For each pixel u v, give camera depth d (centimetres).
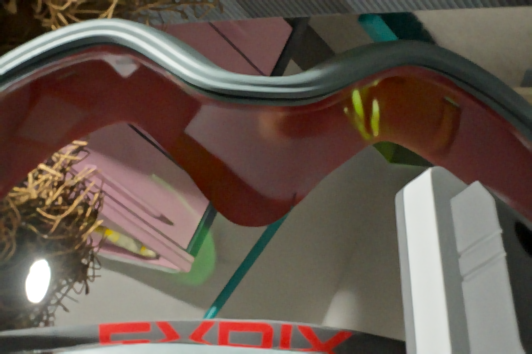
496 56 220.9
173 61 15.3
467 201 12.8
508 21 205.7
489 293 11.5
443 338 11.1
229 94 15.1
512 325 10.9
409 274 12.3
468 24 213.7
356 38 241.4
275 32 174.9
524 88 212.2
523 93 211.7
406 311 11.9
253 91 15.0
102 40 16.1
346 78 15.3
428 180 13.1
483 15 207.8
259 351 12.7
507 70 224.4
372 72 15.7
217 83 15.0
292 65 242.5
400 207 13.3
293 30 178.4
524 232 12.8
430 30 223.0
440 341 11.1
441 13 214.3
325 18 238.6
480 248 12.1
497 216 12.2
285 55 176.6
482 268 11.9
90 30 16.0
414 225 12.8
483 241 12.2
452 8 57.8
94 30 16.0
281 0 65.8
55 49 16.3
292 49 177.8
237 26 163.8
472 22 212.2
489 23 209.6
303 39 243.8
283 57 176.3
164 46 15.3
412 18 215.8
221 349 12.7
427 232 12.5
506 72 225.5
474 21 211.5
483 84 16.4
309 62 246.1
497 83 16.4
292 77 15.0
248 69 170.7
